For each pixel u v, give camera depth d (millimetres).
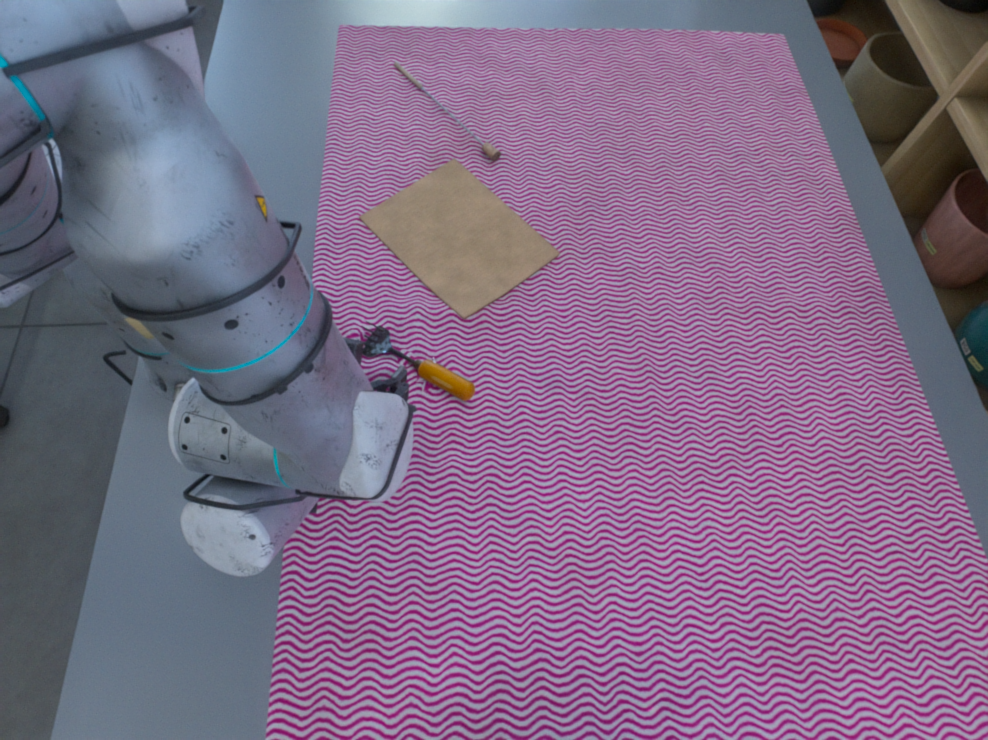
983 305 1153
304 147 1135
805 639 791
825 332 1001
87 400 1644
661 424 916
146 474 852
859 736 744
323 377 443
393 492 562
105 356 924
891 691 768
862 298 1034
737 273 1047
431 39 1283
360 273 1014
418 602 791
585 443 898
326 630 772
